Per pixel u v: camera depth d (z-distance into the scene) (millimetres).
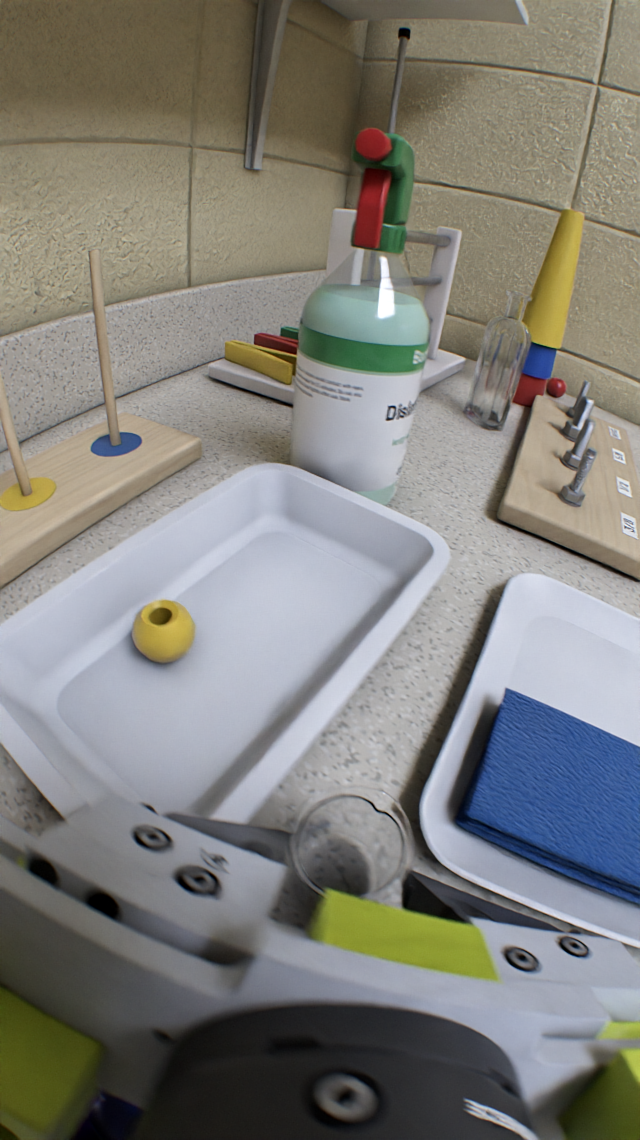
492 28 348
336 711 181
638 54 284
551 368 531
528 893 150
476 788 173
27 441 382
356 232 209
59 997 51
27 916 52
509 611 265
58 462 320
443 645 255
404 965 52
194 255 459
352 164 582
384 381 263
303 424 300
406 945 57
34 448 373
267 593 267
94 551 283
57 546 277
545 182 471
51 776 145
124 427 367
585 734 192
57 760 158
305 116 454
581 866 150
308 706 181
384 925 61
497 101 424
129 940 54
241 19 289
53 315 358
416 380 277
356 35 412
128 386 461
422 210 584
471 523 345
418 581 239
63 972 51
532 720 197
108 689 210
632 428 585
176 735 198
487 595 288
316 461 308
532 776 176
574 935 82
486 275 601
